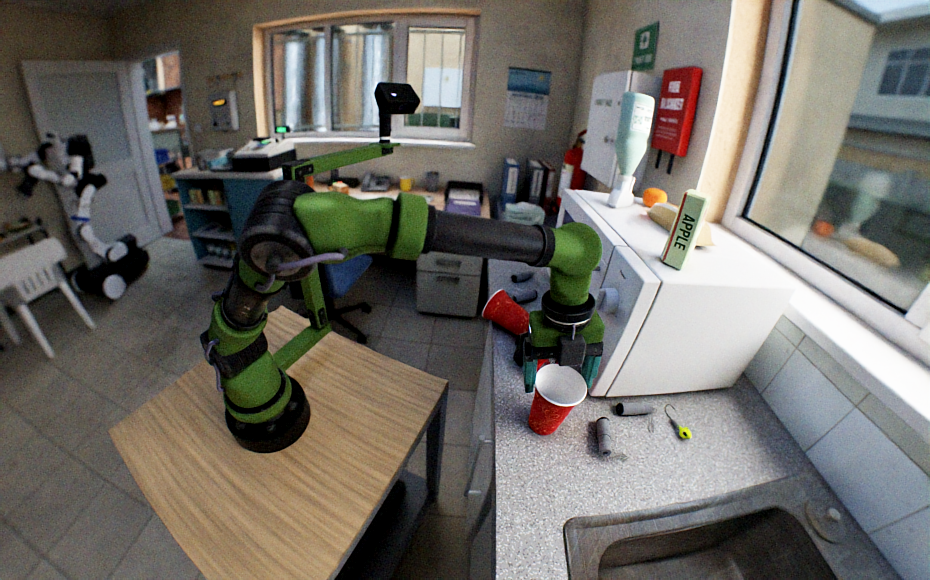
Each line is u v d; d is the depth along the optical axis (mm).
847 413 255
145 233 2557
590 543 264
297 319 788
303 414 491
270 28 1956
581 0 1628
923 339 209
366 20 1924
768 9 497
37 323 1275
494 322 685
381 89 613
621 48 1211
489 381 812
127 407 1024
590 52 1617
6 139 1151
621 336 411
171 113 7360
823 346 305
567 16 1690
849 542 170
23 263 940
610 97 1075
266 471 403
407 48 2016
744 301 368
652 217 596
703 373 440
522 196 2202
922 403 159
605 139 1067
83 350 1226
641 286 373
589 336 354
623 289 422
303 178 513
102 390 1050
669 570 296
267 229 215
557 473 363
